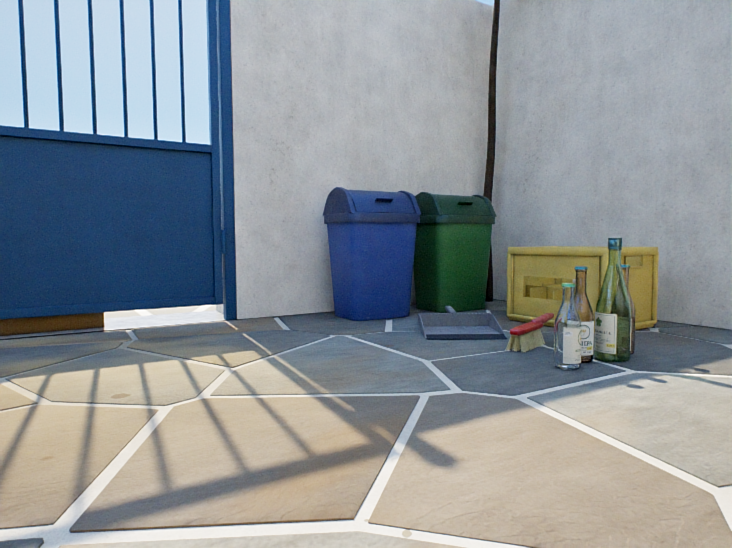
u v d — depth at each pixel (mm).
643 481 633
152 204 1804
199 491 610
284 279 2053
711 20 1703
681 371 1162
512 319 1897
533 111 2340
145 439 778
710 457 701
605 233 2055
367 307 1904
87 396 991
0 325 1631
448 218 2045
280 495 599
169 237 1838
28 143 1612
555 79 2233
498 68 2513
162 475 653
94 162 1707
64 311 1671
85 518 553
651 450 724
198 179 1880
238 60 1917
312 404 933
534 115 2336
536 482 631
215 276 1915
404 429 821
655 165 1876
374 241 1889
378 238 1896
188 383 1078
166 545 503
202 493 605
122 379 1113
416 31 2320
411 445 747
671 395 978
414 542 505
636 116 1930
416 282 2218
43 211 1640
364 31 2183
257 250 1990
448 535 526
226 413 886
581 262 1650
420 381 1083
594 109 2078
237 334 1642
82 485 630
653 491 608
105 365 1240
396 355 1330
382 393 1015
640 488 615
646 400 949
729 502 591
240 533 532
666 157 1841
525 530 527
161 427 821
